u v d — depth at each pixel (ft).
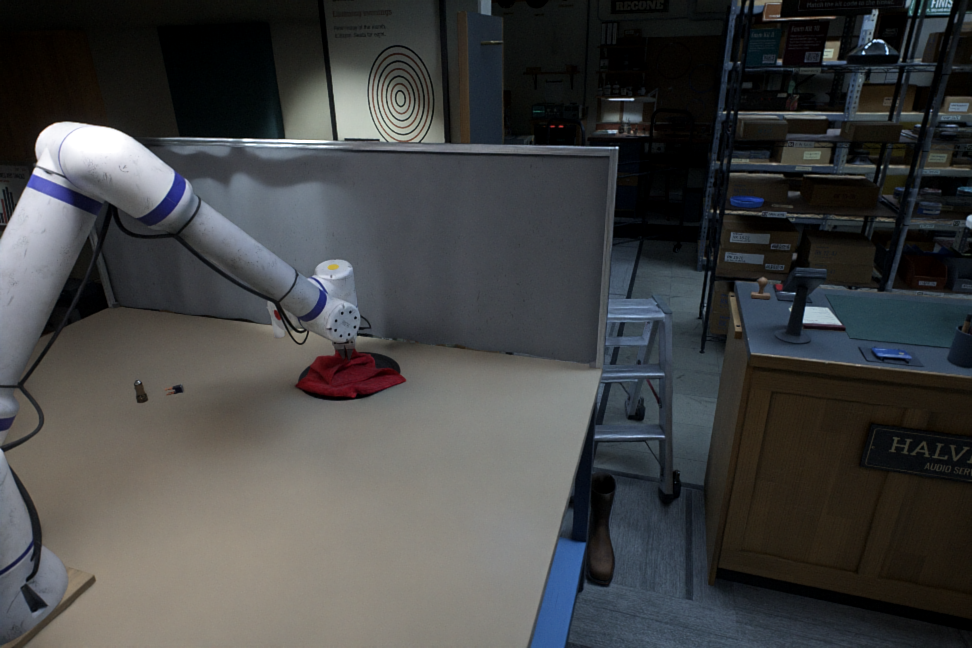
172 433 5.080
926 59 10.728
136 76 8.638
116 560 3.792
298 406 5.435
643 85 22.198
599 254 5.628
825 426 5.931
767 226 11.978
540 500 4.221
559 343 6.083
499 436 4.942
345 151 6.035
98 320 7.360
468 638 3.232
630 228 21.515
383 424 5.139
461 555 3.771
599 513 7.372
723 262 12.130
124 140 3.368
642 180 24.214
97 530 4.039
